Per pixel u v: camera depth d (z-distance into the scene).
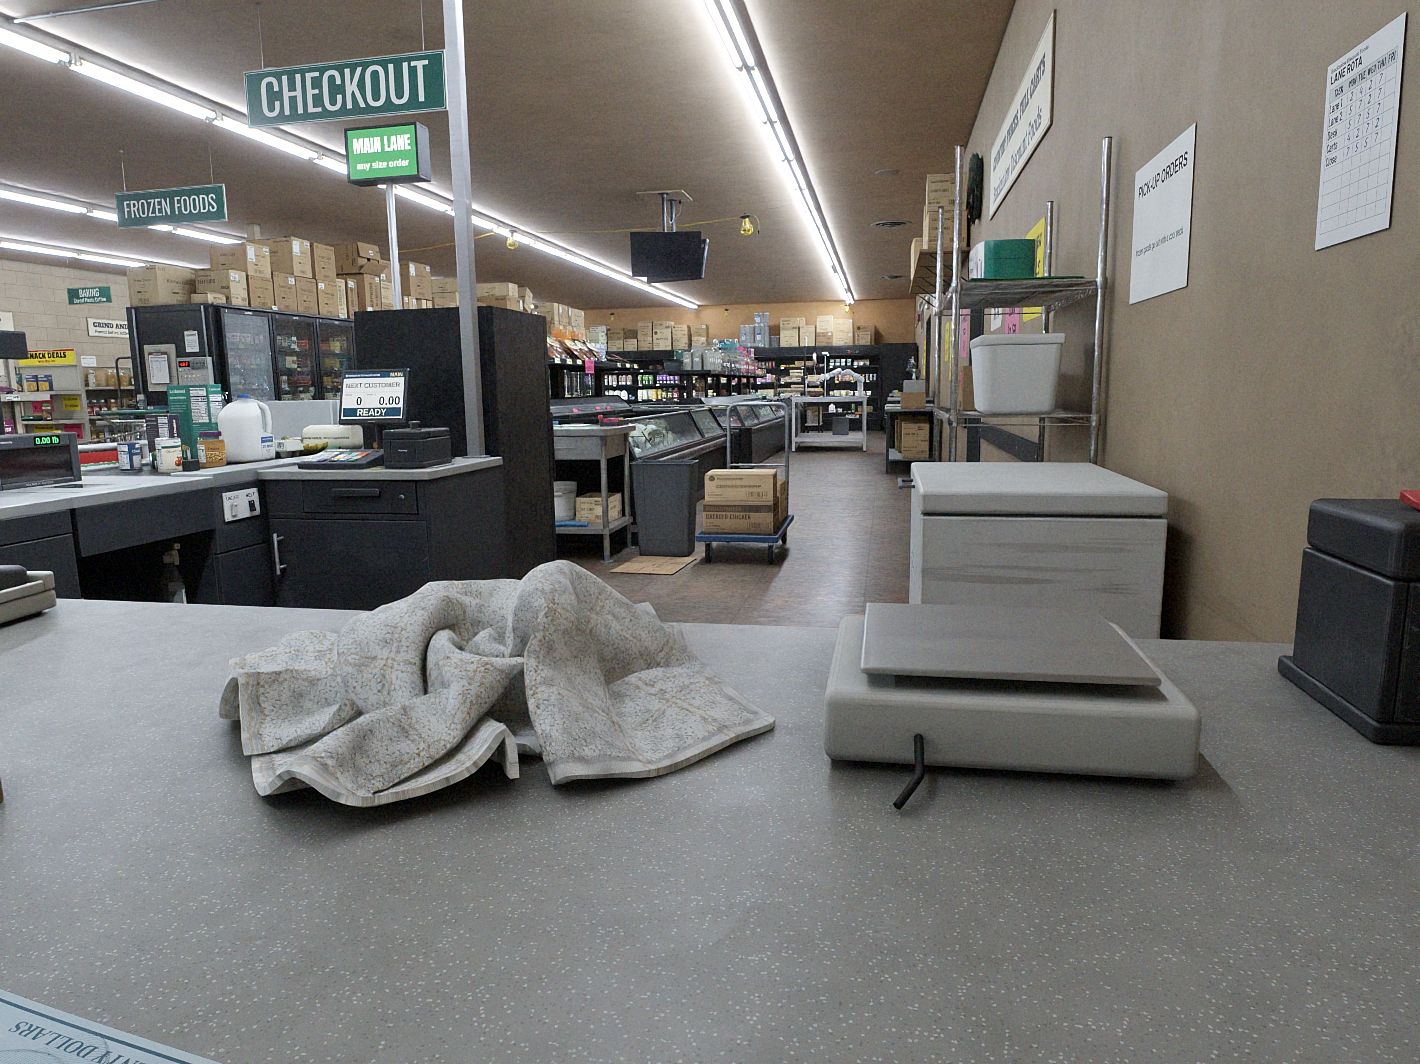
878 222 11.495
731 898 0.323
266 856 0.356
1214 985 0.269
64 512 2.218
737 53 5.441
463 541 3.040
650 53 5.554
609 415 8.314
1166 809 0.382
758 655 0.615
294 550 2.945
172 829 0.379
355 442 3.827
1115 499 1.971
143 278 8.814
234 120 6.529
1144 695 0.409
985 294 3.164
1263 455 1.605
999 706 0.408
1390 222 1.196
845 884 0.330
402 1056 0.247
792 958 0.288
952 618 0.509
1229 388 1.771
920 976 0.278
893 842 0.360
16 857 0.356
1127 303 2.540
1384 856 0.339
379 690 0.459
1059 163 3.575
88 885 0.335
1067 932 0.298
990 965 0.282
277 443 3.425
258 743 0.445
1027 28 4.427
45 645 0.666
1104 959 0.283
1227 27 1.785
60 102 6.147
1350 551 0.470
